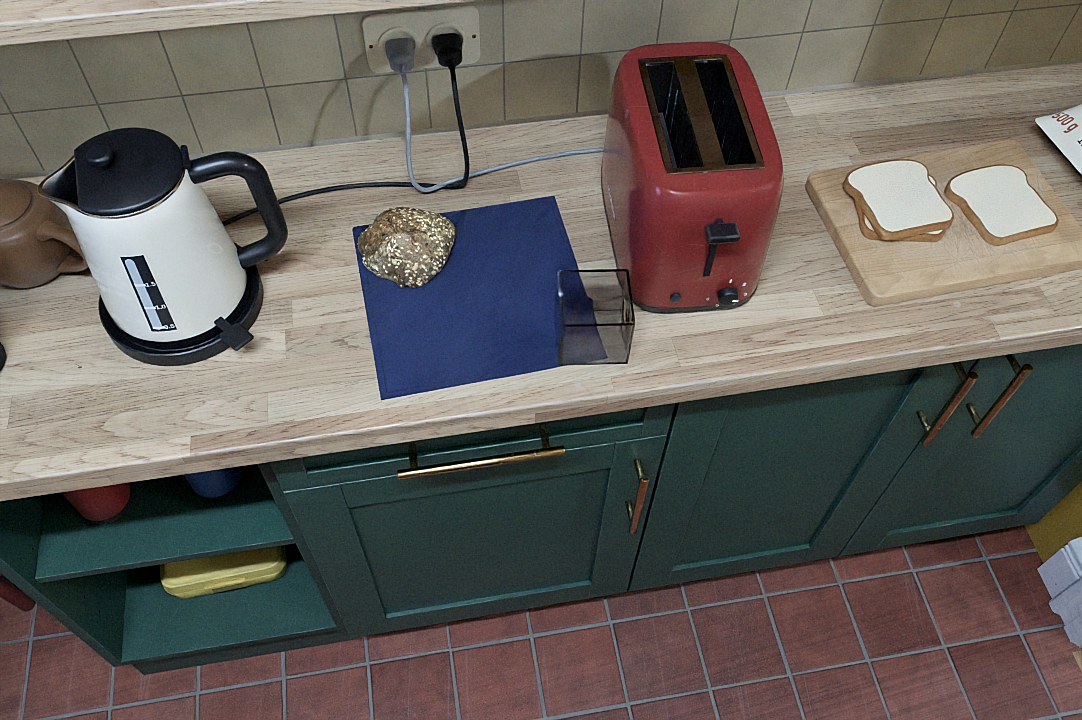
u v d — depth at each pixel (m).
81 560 1.344
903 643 1.823
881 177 1.182
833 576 1.898
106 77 1.126
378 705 1.742
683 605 1.858
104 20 0.847
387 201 1.210
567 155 1.259
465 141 1.165
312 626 1.652
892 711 1.752
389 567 1.454
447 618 1.661
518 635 1.820
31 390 1.043
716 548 1.634
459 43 1.141
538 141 1.276
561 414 1.067
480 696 1.755
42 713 1.725
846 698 1.764
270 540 1.366
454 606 1.621
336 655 1.792
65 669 1.770
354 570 1.420
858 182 1.176
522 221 1.194
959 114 1.320
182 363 1.060
